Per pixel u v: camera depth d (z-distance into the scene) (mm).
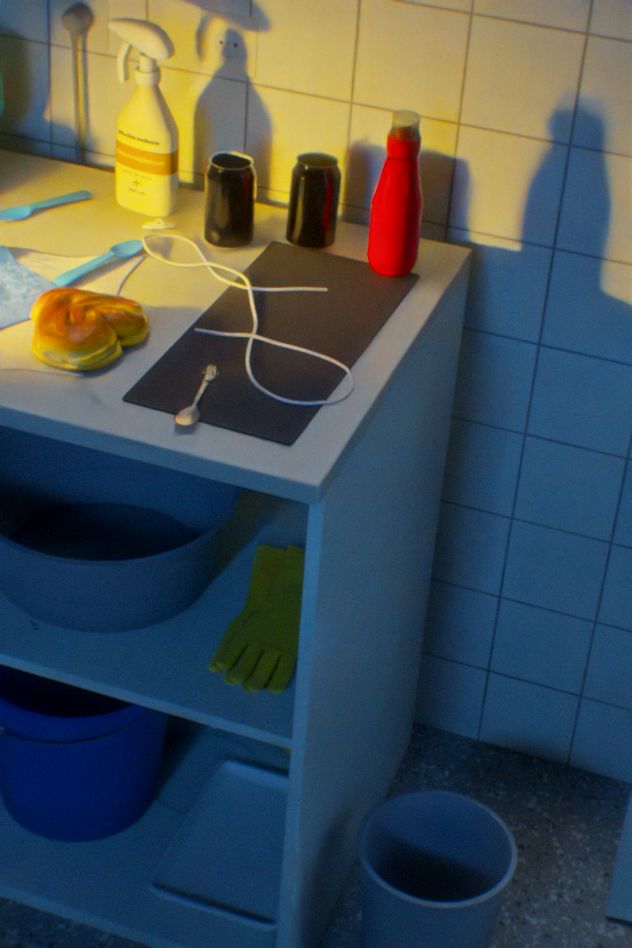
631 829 2438
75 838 2534
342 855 2499
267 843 2557
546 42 2204
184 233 2320
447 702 2831
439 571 2698
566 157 2274
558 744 2796
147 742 2477
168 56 2236
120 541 2423
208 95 2408
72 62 2427
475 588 2691
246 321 2127
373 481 2096
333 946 2477
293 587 2343
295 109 2373
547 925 2533
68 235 2296
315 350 2078
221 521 2246
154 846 2544
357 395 2004
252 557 2418
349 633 2176
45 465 2442
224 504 2360
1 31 2469
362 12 2268
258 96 2382
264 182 2449
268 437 1915
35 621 2276
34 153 2556
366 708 2403
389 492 2201
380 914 2282
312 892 2353
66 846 2534
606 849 2665
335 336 2109
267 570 2386
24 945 2446
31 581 2219
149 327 2106
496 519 2610
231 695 2179
